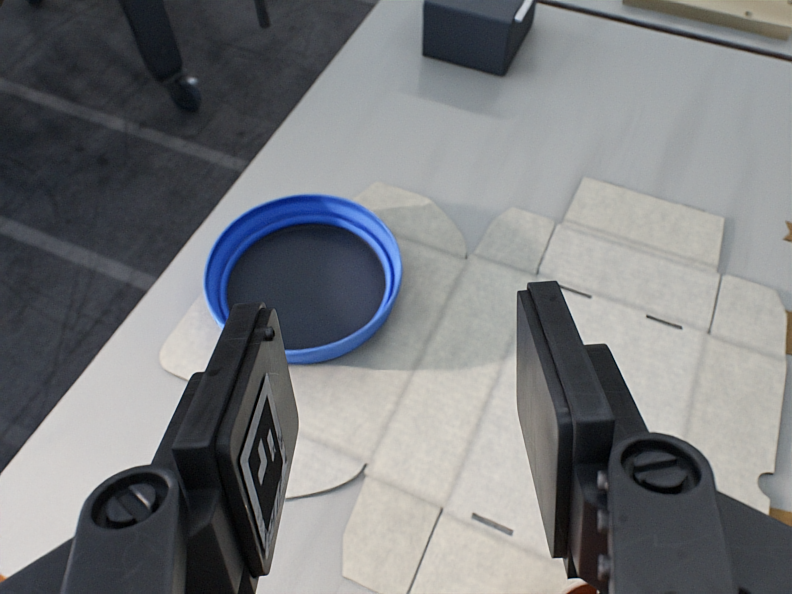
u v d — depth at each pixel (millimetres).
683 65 813
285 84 2147
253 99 2106
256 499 100
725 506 82
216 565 90
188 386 112
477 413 551
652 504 76
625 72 806
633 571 69
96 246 1770
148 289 1691
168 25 1863
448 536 495
